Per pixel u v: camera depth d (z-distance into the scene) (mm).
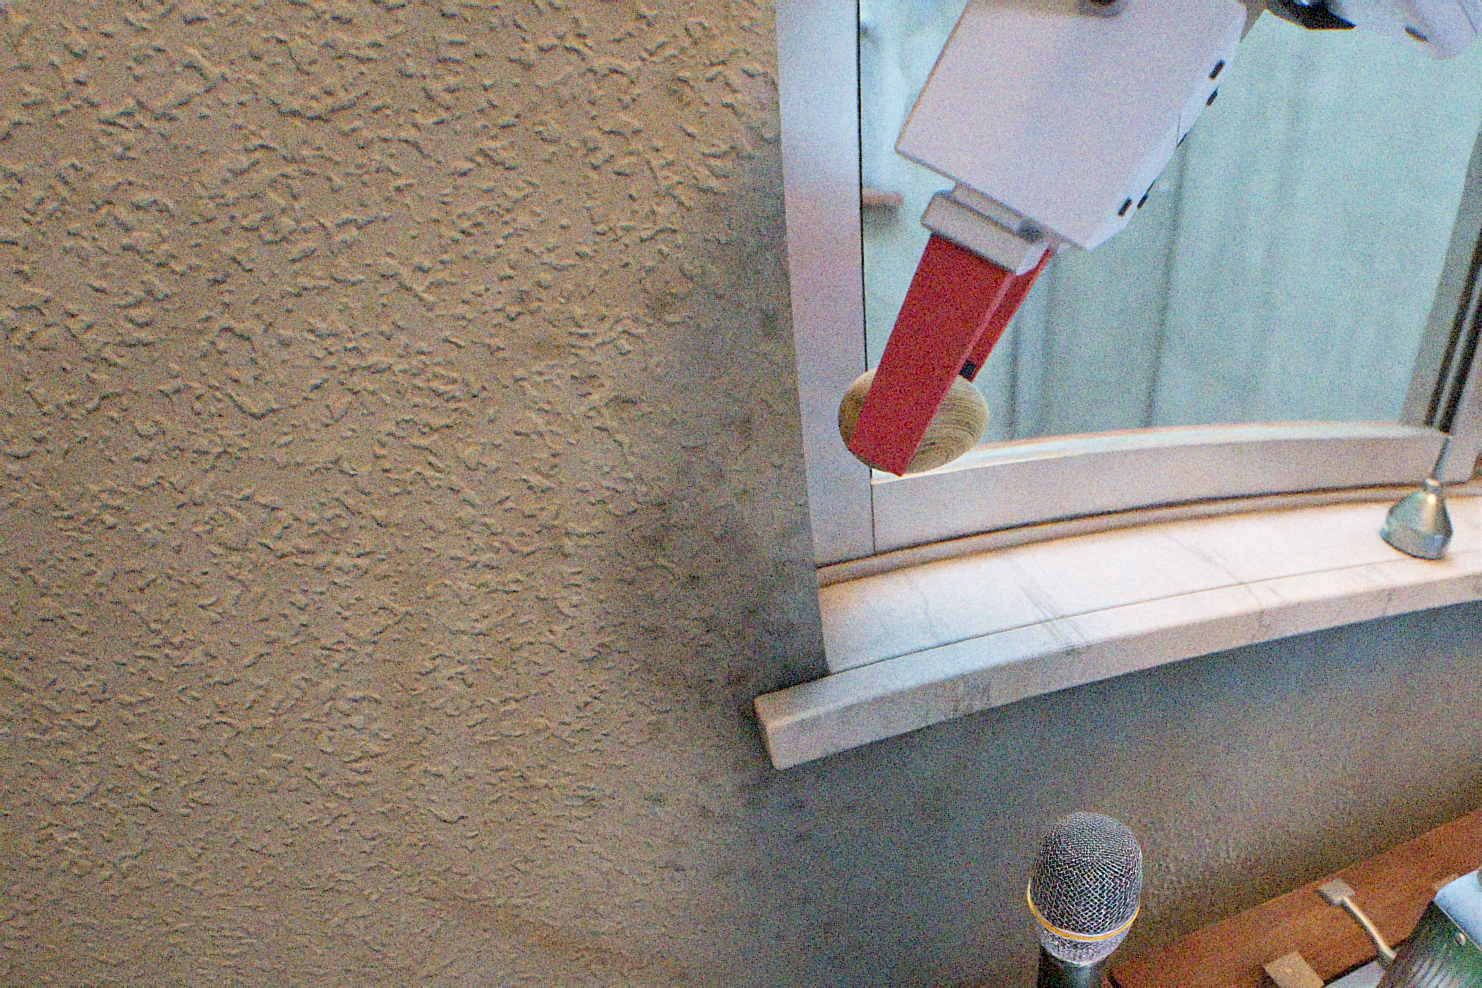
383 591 259
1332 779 723
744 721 397
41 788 213
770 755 390
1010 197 174
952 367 232
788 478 316
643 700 359
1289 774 681
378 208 166
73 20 79
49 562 171
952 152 166
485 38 145
